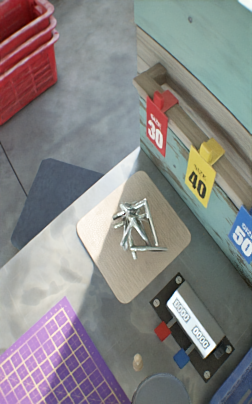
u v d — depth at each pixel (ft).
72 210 2.395
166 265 2.217
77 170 5.330
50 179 5.263
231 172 1.457
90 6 7.805
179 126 1.559
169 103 1.607
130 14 7.592
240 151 1.551
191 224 2.342
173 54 1.606
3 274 2.203
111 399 1.879
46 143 6.003
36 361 1.964
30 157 5.887
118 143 5.964
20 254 2.263
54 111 6.314
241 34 1.148
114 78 6.636
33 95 6.362
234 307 2.103
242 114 1.401
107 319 2.088
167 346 2.016
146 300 2.136
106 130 6.087
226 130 1.565
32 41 5.321
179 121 1.572
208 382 1.918
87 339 2.028
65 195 5.140
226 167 1.468
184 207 2.395
